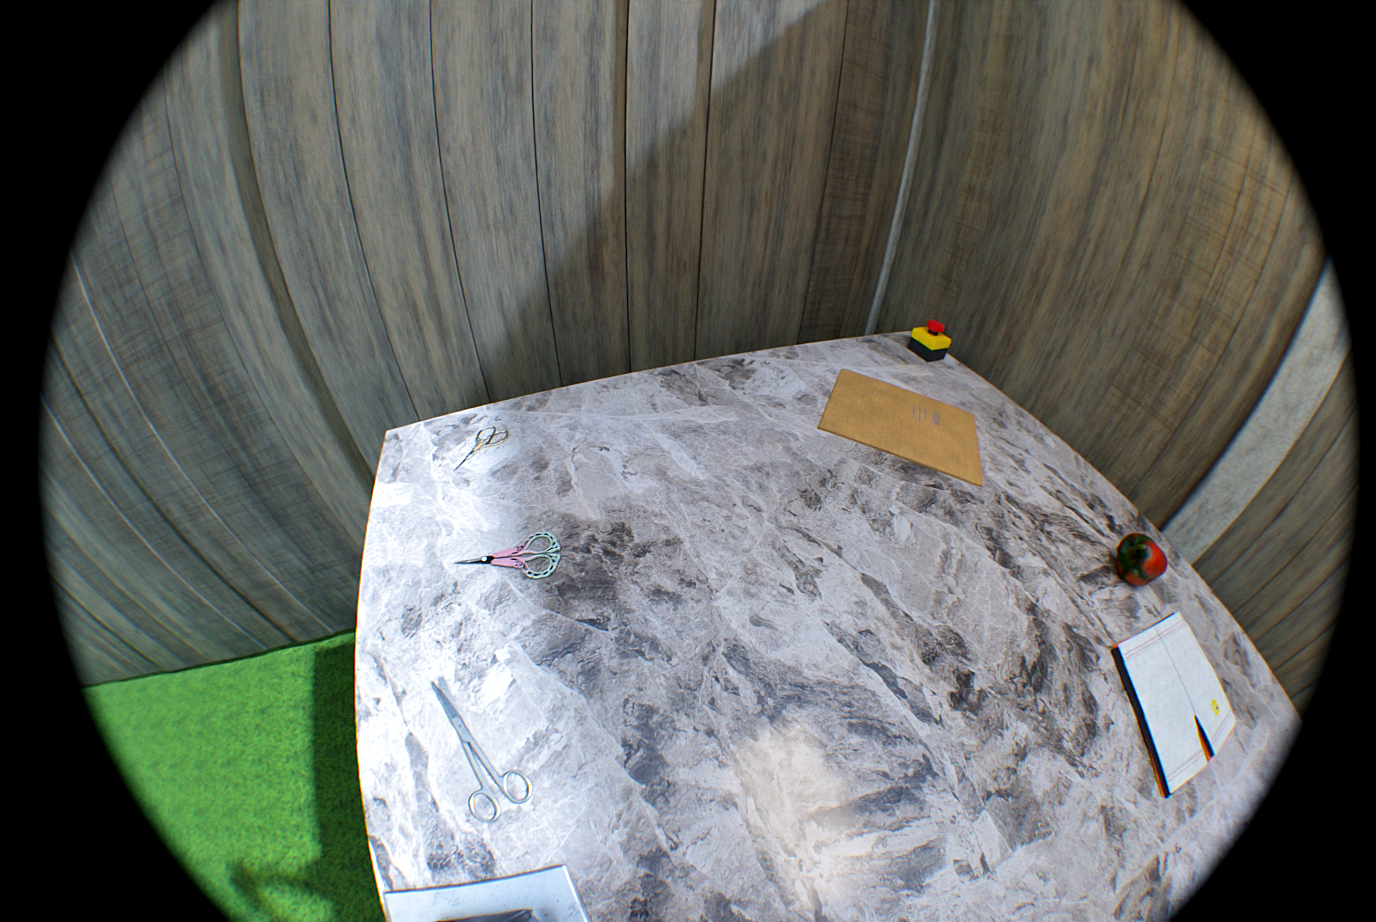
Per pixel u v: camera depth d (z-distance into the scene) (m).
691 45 0.496
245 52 0.181
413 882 0.171
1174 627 0.326
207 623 0.628
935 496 0.530
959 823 0.229
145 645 0.496
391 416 0.675
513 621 0.369
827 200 0.812
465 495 0.486
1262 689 0.203
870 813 0.248
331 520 0.728
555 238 0.638
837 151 0.738
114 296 0.220
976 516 0.503
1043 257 0.631
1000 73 0.518
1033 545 0.463
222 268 0.353
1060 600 0.394
